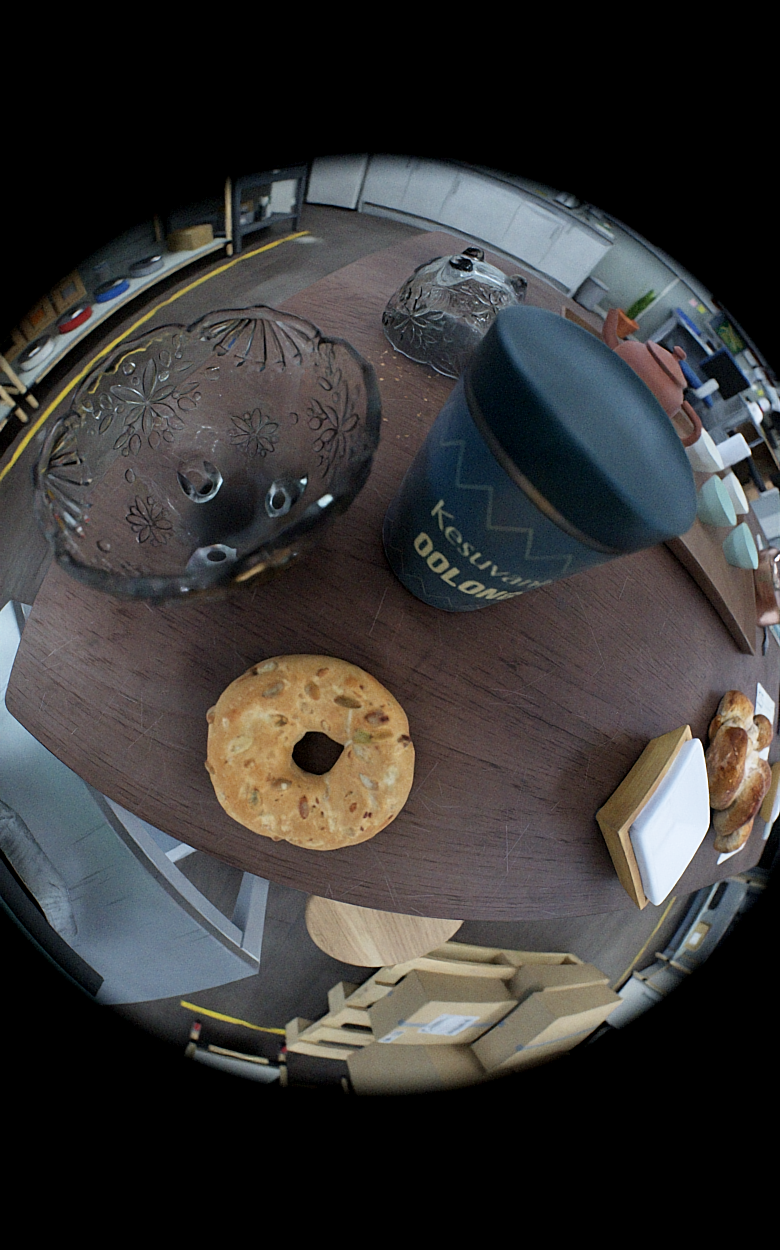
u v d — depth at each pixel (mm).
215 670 134
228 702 111
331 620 149
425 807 146
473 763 154
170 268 775
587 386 53
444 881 142
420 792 146
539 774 161
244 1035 548
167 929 159
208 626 136
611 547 64
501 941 851
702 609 229
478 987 608
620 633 189
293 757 137
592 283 1480
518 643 168
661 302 1285
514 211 1023
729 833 173
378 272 201
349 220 1344
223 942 172
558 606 178
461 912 141
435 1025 477
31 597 679
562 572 87
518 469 61
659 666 198
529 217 1026
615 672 184
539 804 159
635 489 50
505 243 1394
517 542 80
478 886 145
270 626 142
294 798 112
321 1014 657
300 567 149
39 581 693
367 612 153
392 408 173
